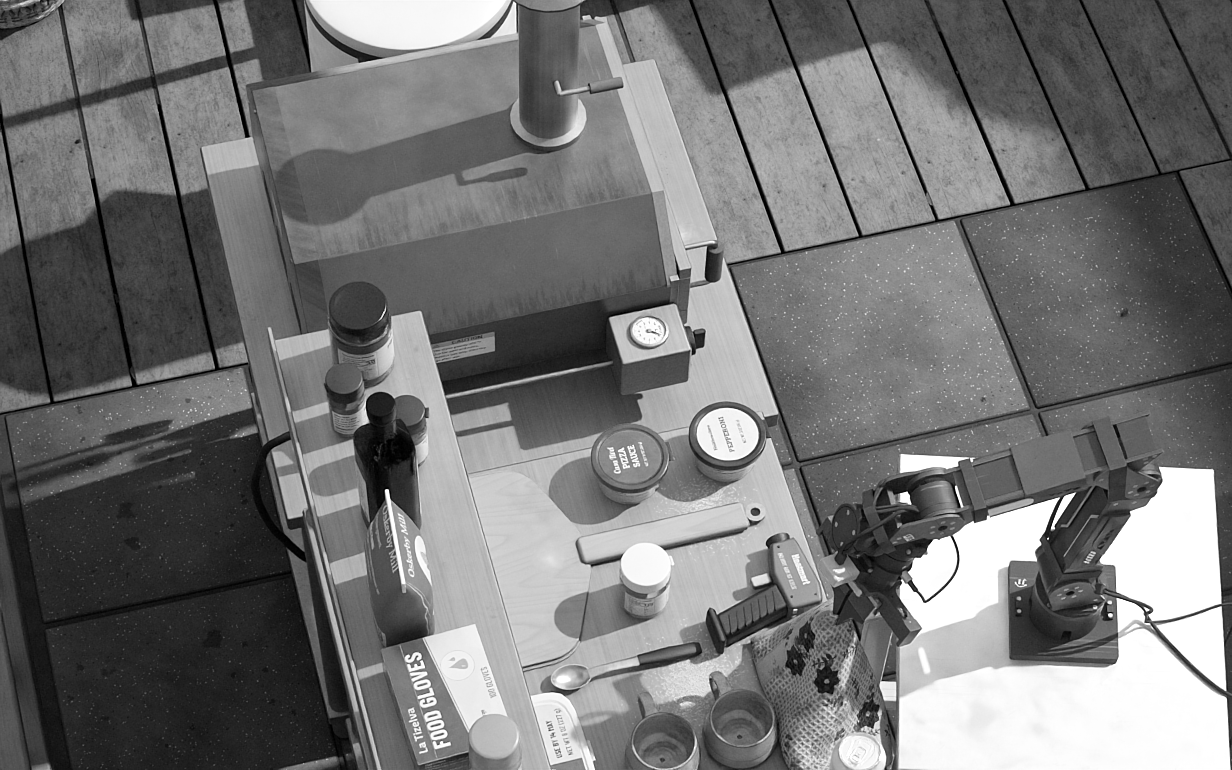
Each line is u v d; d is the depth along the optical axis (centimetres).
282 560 480.6
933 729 368.9
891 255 523.7
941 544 384.8
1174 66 552.9
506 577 380.1
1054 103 546.0
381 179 391.6
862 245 524.6
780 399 504.7
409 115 398.1
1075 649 375.1
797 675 366.9
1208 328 518.4
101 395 497.5
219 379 500.3
